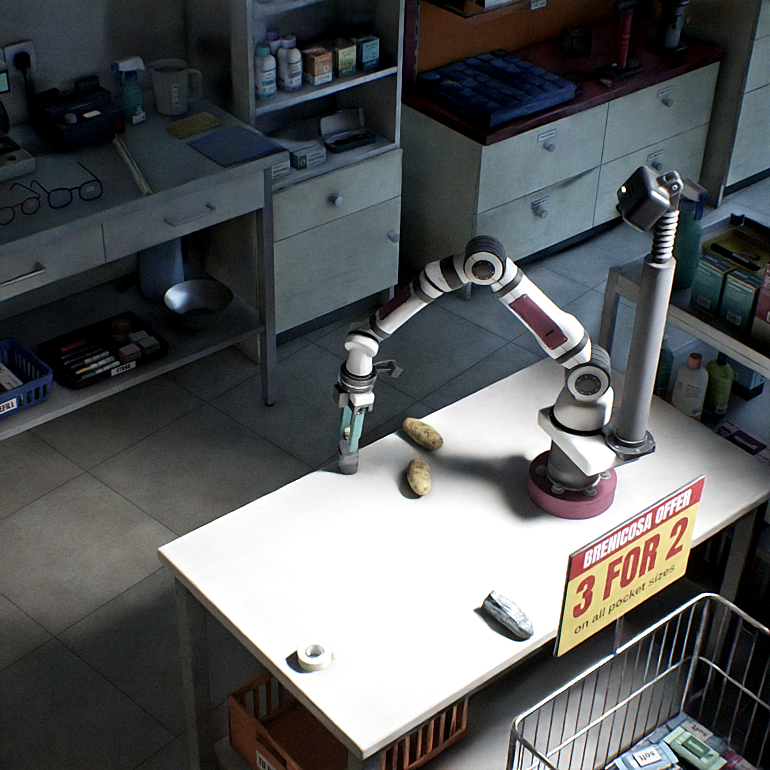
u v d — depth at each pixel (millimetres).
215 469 3934
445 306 4656
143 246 3539
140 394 4209
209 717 2827
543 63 4770
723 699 3305
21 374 3759
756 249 3228
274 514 2648
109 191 3448
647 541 2222
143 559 3631
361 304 4602
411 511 2667
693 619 3515
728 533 3221
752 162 5227
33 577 3565
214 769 2928
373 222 4352
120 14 3777
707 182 5247
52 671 3312
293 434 4074
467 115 4407
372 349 2535
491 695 3072
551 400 2969
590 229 5040
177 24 3912
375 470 2763
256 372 4319
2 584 3541
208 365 4341
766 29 4861
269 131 4310
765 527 3451
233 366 4341
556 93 4475
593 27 5048
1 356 3750
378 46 4080
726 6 4882
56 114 3592
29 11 3597
